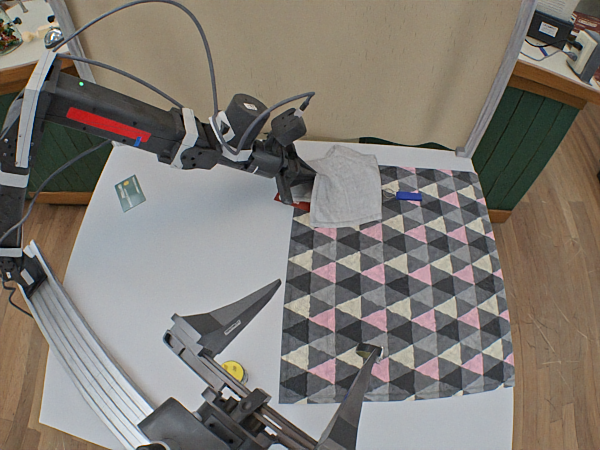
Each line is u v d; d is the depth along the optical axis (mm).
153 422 130
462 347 522
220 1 480
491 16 465
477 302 563
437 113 682
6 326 1166
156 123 415
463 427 454
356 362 512
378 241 623
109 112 361
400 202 669
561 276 1381
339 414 207
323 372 504
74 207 1528
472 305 560
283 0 495
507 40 492
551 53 760
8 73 702
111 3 452
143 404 439
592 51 619
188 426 134
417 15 496
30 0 1041
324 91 653
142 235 623
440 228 640
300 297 566
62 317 499
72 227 1467
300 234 627
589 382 1083
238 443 186
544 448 956
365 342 529
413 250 615
